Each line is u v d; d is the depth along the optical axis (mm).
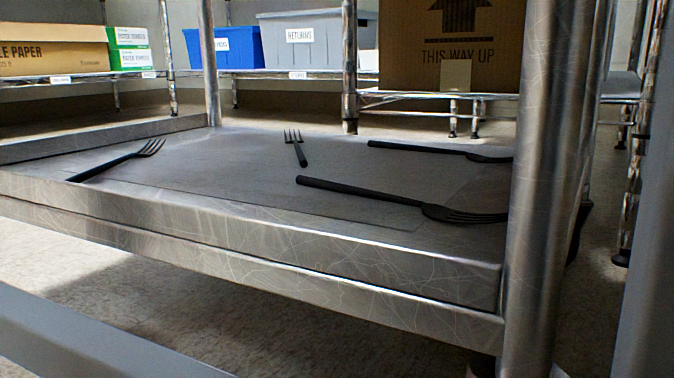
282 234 278
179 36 2724
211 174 497
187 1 2629
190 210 313
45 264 677
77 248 732
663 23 551
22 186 414
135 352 223
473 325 229
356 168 511
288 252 279
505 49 684
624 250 636
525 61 190
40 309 263
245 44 2014
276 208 386
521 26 665
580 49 179
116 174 504
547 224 198
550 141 189
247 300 567
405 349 468
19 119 2136
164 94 2815
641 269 94
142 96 2684
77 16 2311
